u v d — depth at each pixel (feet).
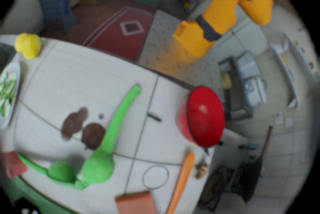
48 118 0.374
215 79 1.191
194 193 0.589
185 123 0.450
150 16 5.037
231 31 2.123
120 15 4.152
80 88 0.500
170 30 1.112
